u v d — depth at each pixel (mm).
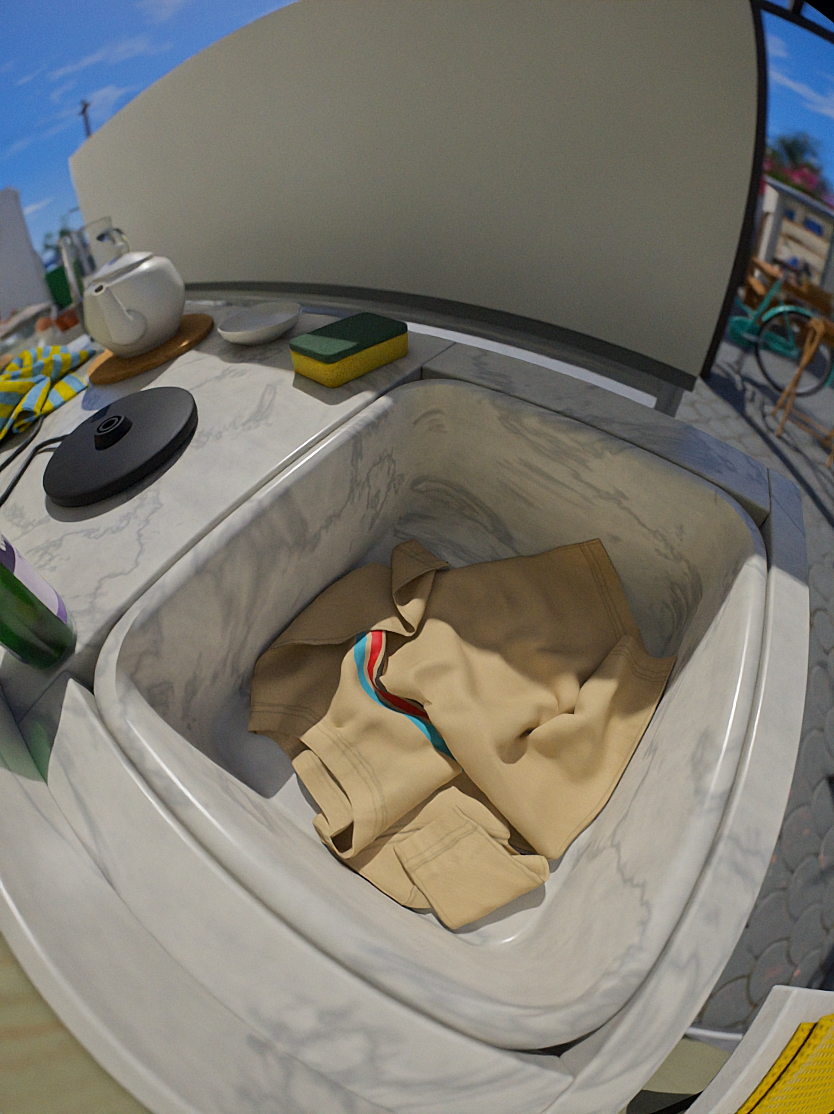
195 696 270
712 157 224
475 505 414
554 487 338
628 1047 70
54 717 169
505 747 255
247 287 821
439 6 193
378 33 258
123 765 157
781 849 647
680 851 125
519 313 552
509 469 356
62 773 151
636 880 138
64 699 175
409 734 276
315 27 262
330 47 296
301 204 581
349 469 311
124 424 295
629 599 353
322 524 315
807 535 1299
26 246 3888
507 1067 75
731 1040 268
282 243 672
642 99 213
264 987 101
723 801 131
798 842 639
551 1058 83
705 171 245
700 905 105
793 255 3963
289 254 687
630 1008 85
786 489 248
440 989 102
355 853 225
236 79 379
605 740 271
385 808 245
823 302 2121
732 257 305
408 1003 100
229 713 308
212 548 236
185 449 299
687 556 291
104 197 771
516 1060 77
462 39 237
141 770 158
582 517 340
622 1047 71
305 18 245
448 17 208
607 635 331
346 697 286
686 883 113
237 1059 64
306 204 577
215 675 282
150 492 270
